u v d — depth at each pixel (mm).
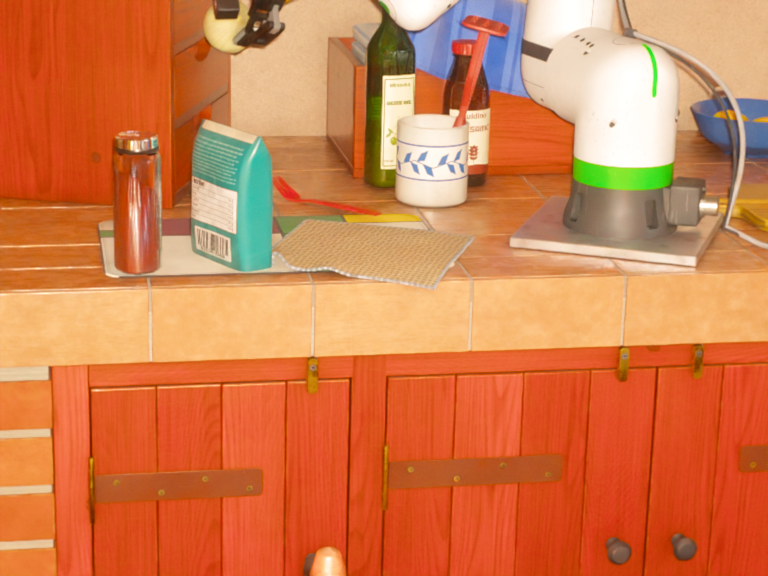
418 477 2476
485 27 2645
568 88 2548
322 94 3145
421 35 2822
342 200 2739
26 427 2344
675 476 2546
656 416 2516
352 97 2862
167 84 2614
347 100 2909
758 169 2996
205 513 2440
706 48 3242
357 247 2475
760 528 2592
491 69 2858
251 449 2426
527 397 2474
